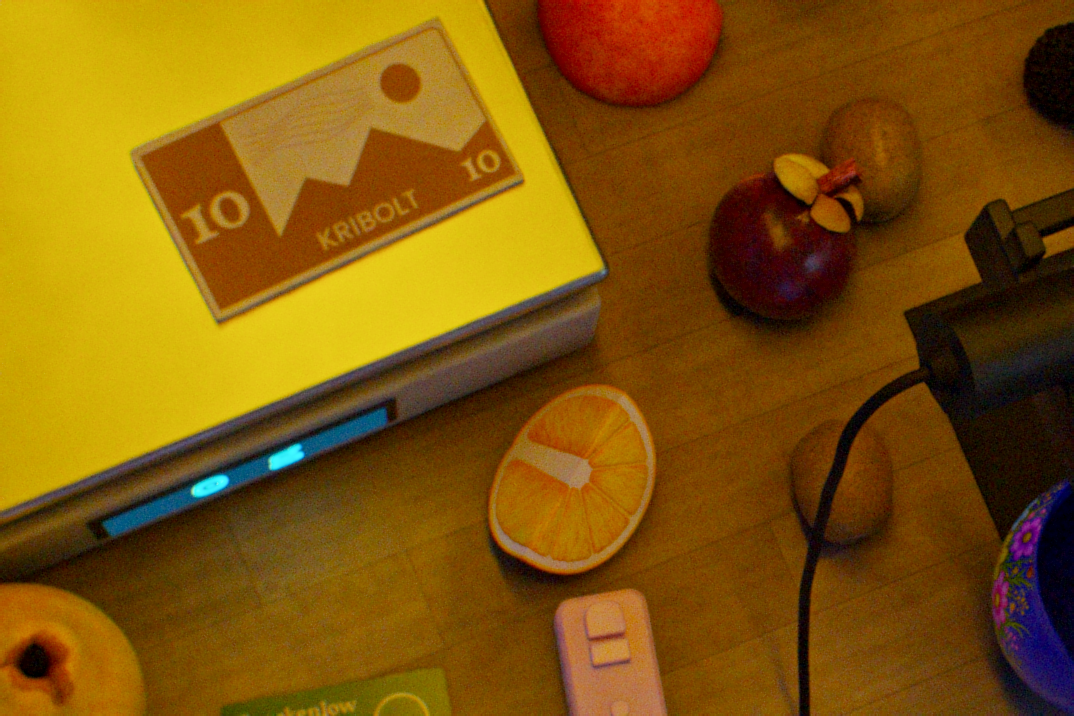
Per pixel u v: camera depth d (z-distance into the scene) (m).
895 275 1.171
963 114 1.191
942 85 1.192
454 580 1.112
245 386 1.013
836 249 1.117
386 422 1.086
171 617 1.089
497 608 1.113
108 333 1.008
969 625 1.147
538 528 1.080
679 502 1.135
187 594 1.092
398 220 1.030
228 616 1.093
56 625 0.989
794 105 1.177
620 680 1.088
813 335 1.159
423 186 1.034
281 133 1.029
